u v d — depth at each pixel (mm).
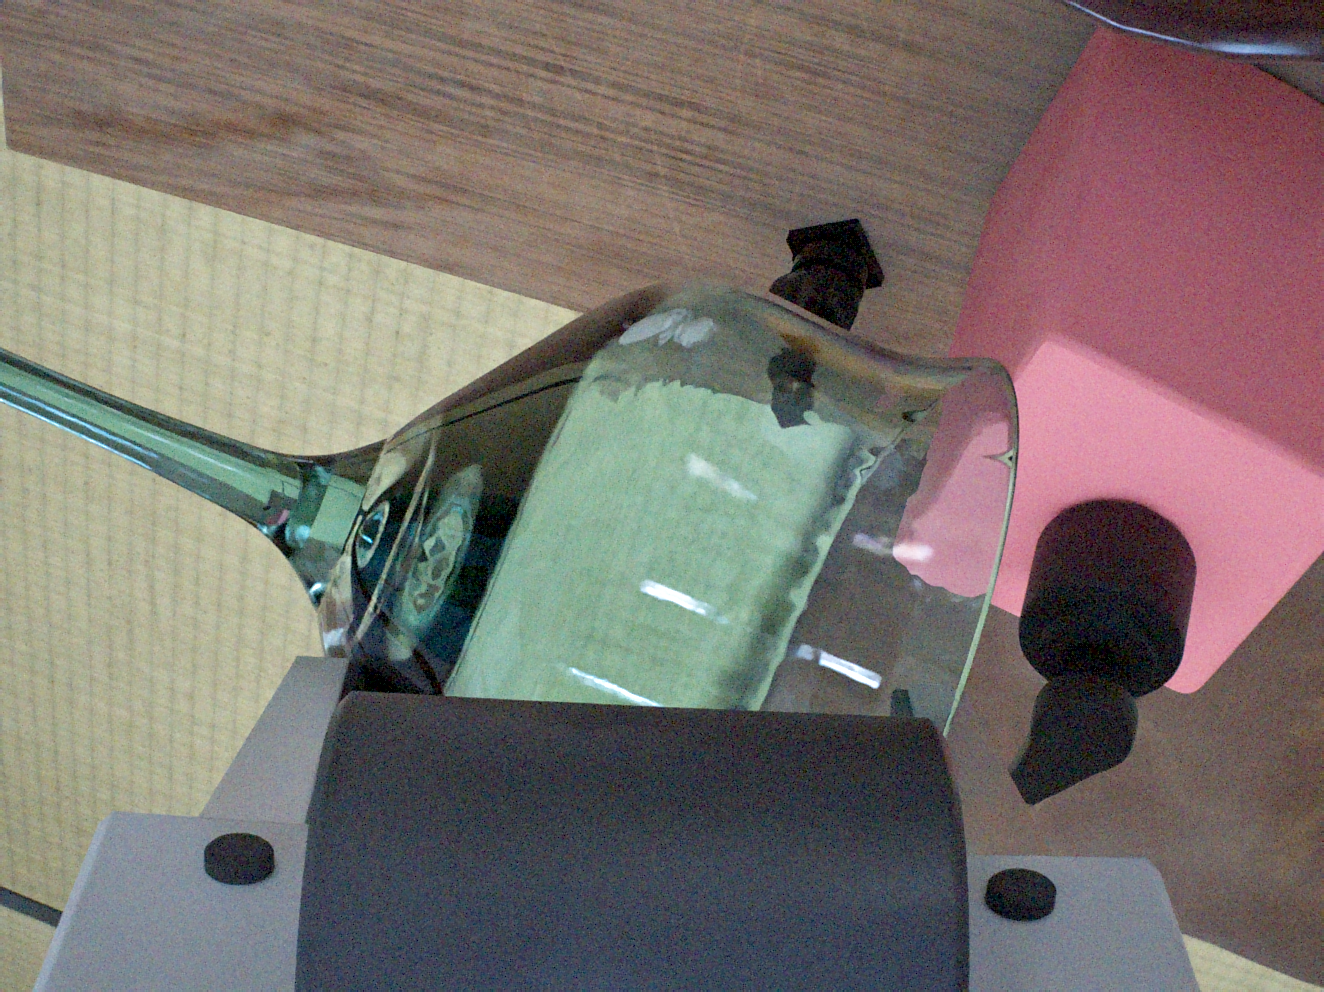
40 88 657
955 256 610
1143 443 462
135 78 644
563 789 168
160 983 178
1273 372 471
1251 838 1172
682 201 623
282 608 1362
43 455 1325
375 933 160
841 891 163
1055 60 557
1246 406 462
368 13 606
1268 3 481
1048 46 555
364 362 1194
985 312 525
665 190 622
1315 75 537
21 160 1159
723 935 161
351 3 605
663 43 587
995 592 507
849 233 608
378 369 1195
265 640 1389
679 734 176
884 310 630
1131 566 456
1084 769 453
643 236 635
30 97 660
